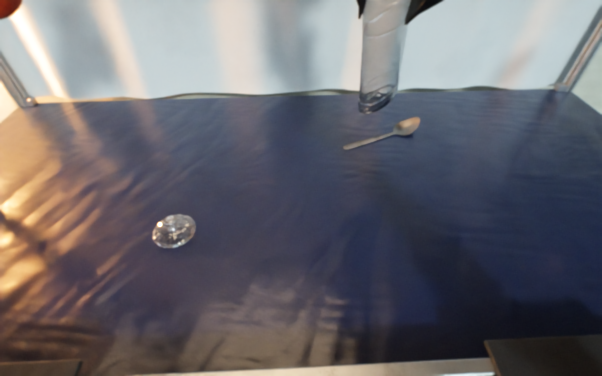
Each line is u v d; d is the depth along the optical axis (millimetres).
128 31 705
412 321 408
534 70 805
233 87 824
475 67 814
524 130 706
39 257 480
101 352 384
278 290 440
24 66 771
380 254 480
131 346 389
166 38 735
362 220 527
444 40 762
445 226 517
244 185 588
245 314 416
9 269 466
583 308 419
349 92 914
